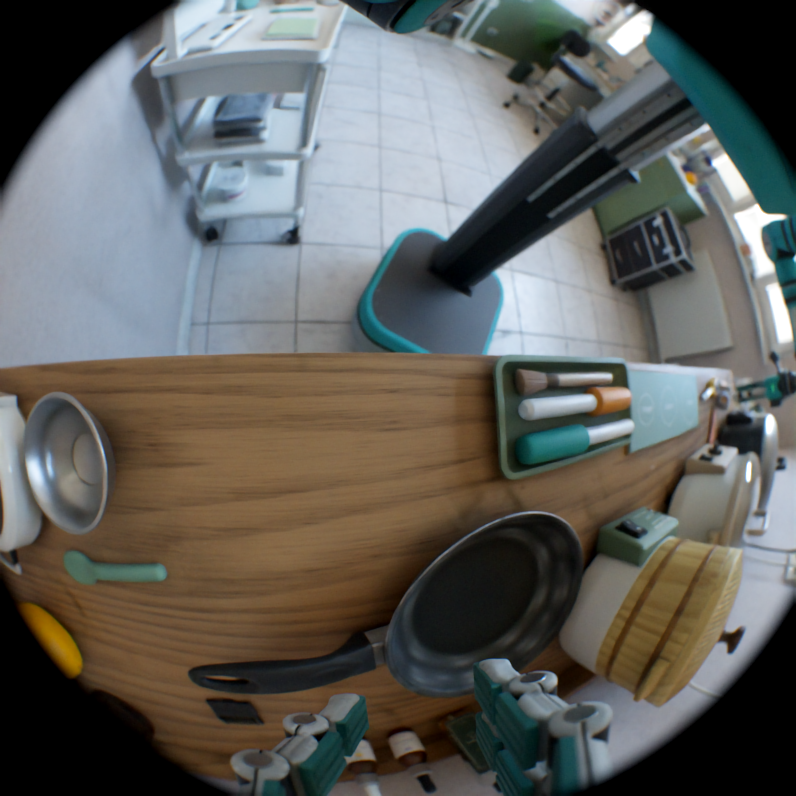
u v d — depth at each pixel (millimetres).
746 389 418
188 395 176
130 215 424
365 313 860
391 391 224
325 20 339
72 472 127
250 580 174
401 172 1244
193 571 160
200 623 152
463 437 240
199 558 164
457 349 932
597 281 1646
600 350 1569
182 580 155
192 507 168
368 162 1193
